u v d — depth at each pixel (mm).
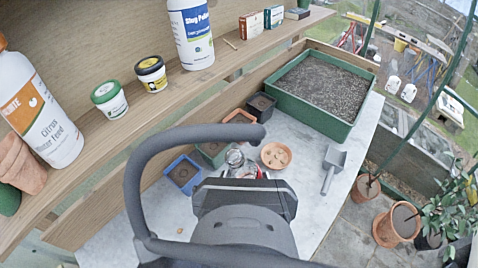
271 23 540
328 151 654
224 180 211
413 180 1250
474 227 431
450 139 1537
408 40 1828
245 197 180
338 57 907
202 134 64
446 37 2246
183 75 409
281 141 715
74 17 250
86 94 349
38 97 192
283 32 541
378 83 2327
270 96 751
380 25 2026
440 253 799
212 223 122
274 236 107
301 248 464
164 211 569
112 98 295
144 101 361
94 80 349
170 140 63
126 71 399
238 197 180
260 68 782
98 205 481
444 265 725
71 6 234
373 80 757
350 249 1098
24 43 194
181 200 592
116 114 321
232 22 562
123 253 477
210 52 401
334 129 658
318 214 521
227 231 108
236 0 521
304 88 791
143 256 68
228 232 107
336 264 1050
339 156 642
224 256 51
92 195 451
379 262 979
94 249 478
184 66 416
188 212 564
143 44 396
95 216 487
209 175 646
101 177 1674
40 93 196
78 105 344
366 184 1214
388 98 2109
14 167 174
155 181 637
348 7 5539
